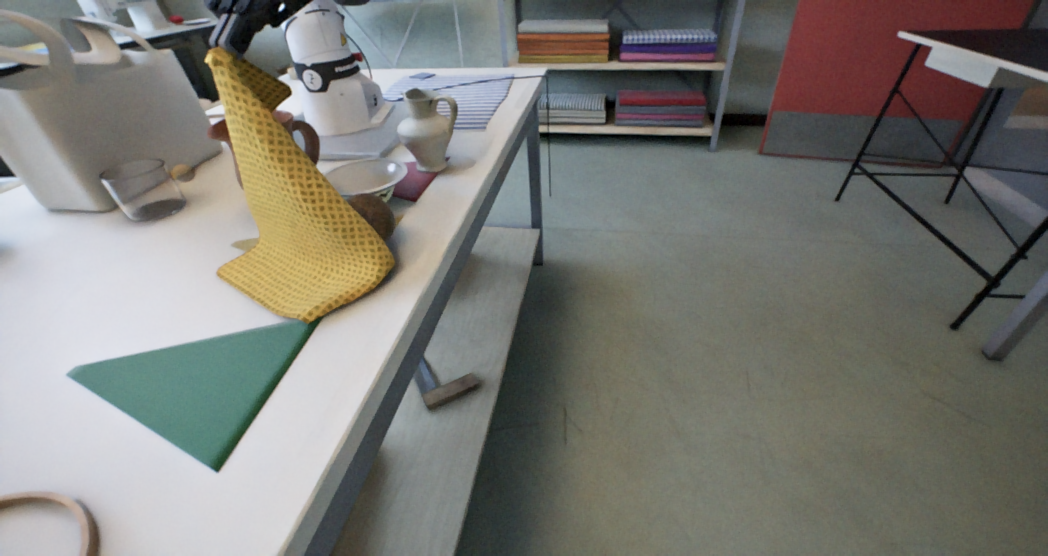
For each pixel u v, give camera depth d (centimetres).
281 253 55.5
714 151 265.9
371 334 44.6
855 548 91.8
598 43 247.4
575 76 299.9
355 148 83.4
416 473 90.6
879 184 183.5
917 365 130.0
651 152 268.3
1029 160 241.1
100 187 67.4
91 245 60.9
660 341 142.1
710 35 237.1
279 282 51.8
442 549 78.8
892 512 97.3
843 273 166.6
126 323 47.3
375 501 86.2
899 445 109.9
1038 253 172.3
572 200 221.8
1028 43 143.8
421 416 101.8
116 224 65.6
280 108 113.3
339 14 83.0
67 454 34.8
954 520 95.5
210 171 80.9
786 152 254.1
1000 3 192.6
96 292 52.0
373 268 49.8
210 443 35.0
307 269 52.6
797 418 117.2
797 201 213.1
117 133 68.6
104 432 36.3
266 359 42.2
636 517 98.6
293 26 79.1
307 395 38.6
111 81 66.2
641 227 198.7
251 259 56.0
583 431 116.9
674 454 110.5
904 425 114.3
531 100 112.7
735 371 131.0
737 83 287.2
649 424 117.8
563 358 137.9
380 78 135.9
